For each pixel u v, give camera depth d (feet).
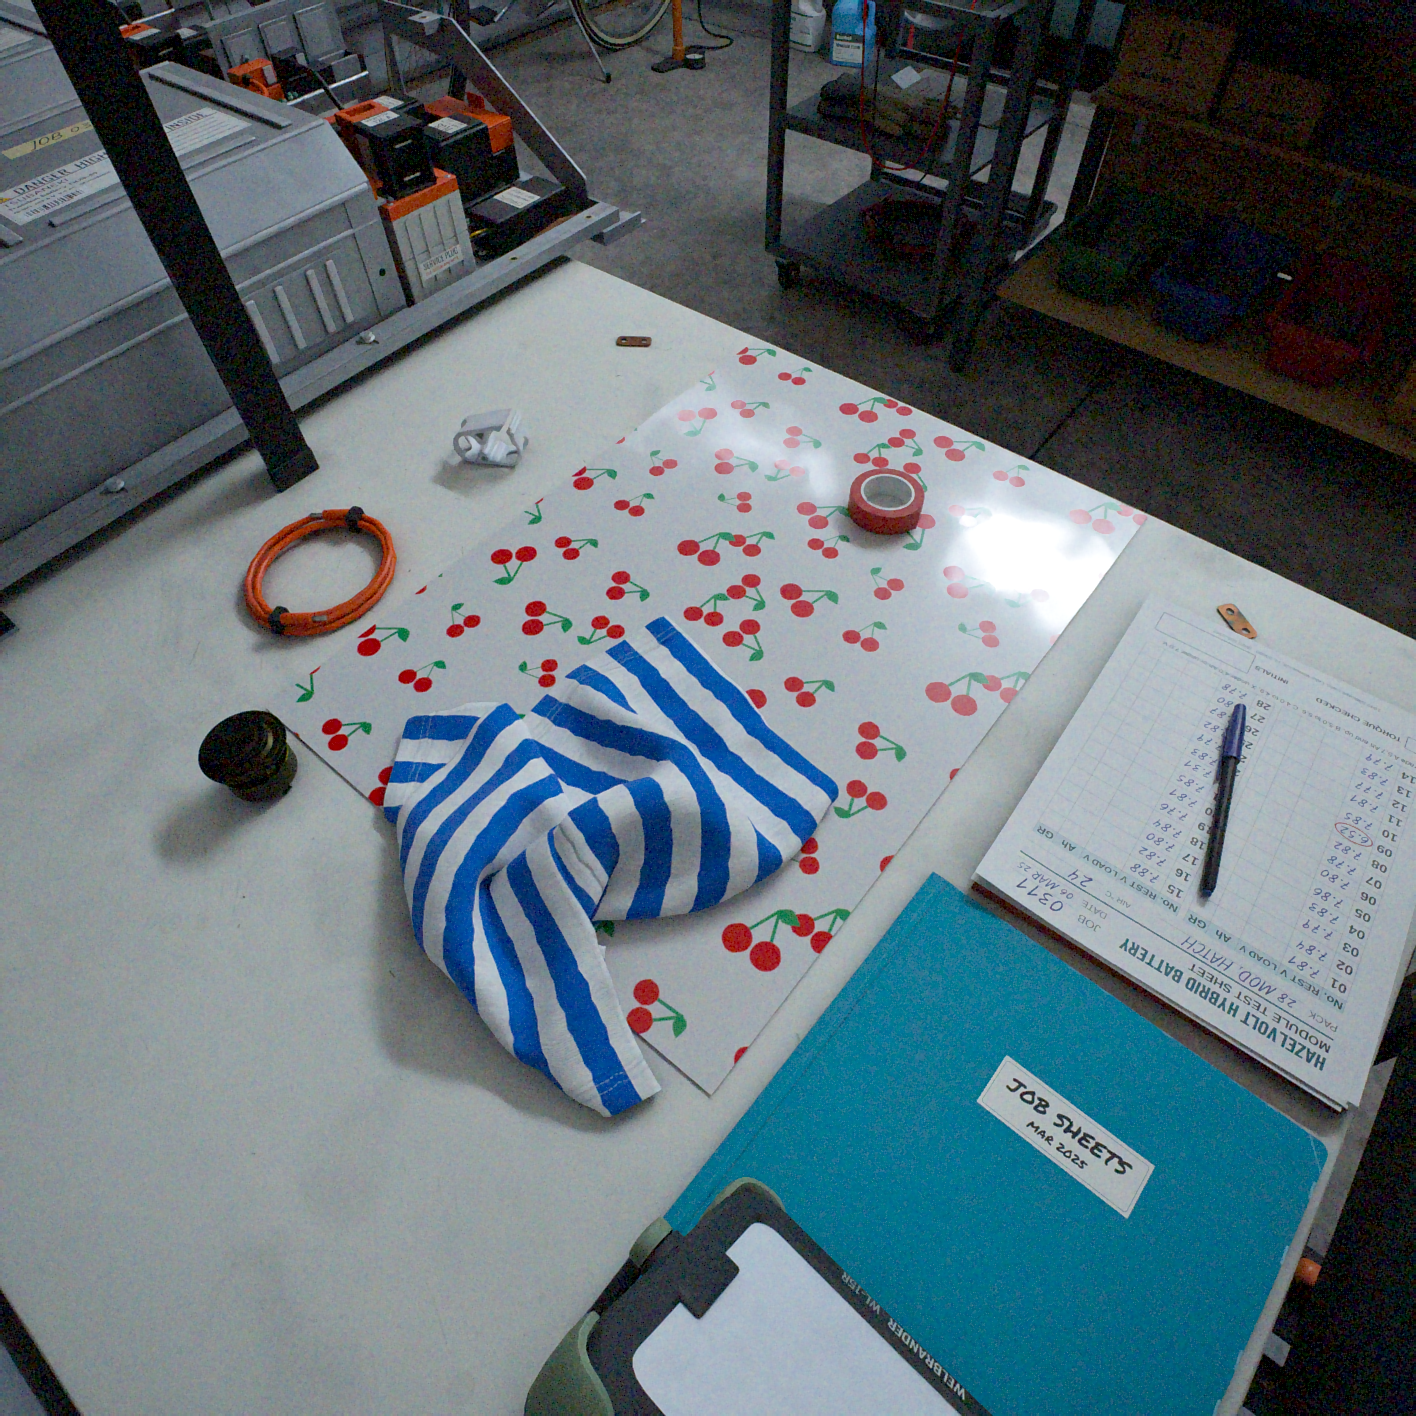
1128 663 1.970
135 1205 1.400
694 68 10.460
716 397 2.603
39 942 1.661
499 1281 1.340
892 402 2.580
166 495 2.400
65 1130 1.466
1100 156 6.737
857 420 2.533
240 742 1.744
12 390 2.001
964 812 1.803
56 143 2.330
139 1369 1.270
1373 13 3.969
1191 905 1.638
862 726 1.922
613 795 1.591
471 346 2.784
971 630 2.075
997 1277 1.318
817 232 7.389
